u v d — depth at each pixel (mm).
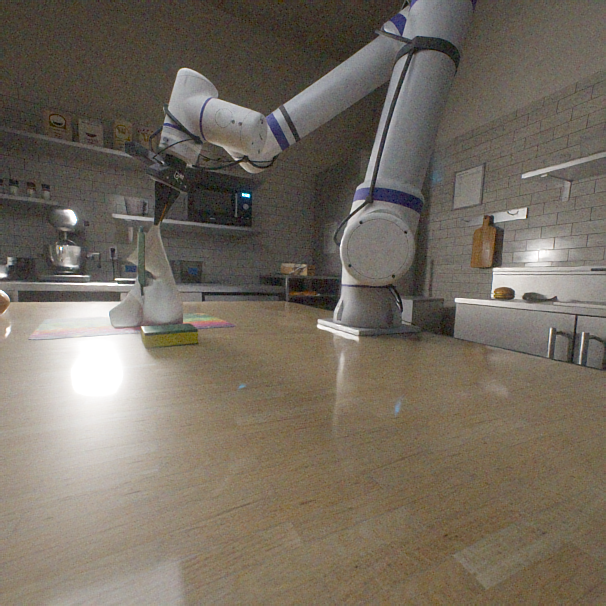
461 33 626
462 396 389
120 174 2374
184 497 199
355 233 648
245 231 2490
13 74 2075
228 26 2632
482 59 2307
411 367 512
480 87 2315
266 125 762
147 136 2235
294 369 482
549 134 1933
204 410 326
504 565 161
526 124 2044
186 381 412
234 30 2656
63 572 151
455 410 346
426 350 640
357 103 3274
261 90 2803
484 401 375
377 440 276
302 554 161
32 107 2124
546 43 1963
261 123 733
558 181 1821
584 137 1790
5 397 346
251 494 203
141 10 2353
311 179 3112
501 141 2179
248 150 744
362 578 150
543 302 1419
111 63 2295
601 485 229
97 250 2351
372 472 230
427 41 615
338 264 2745
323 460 244
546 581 155
